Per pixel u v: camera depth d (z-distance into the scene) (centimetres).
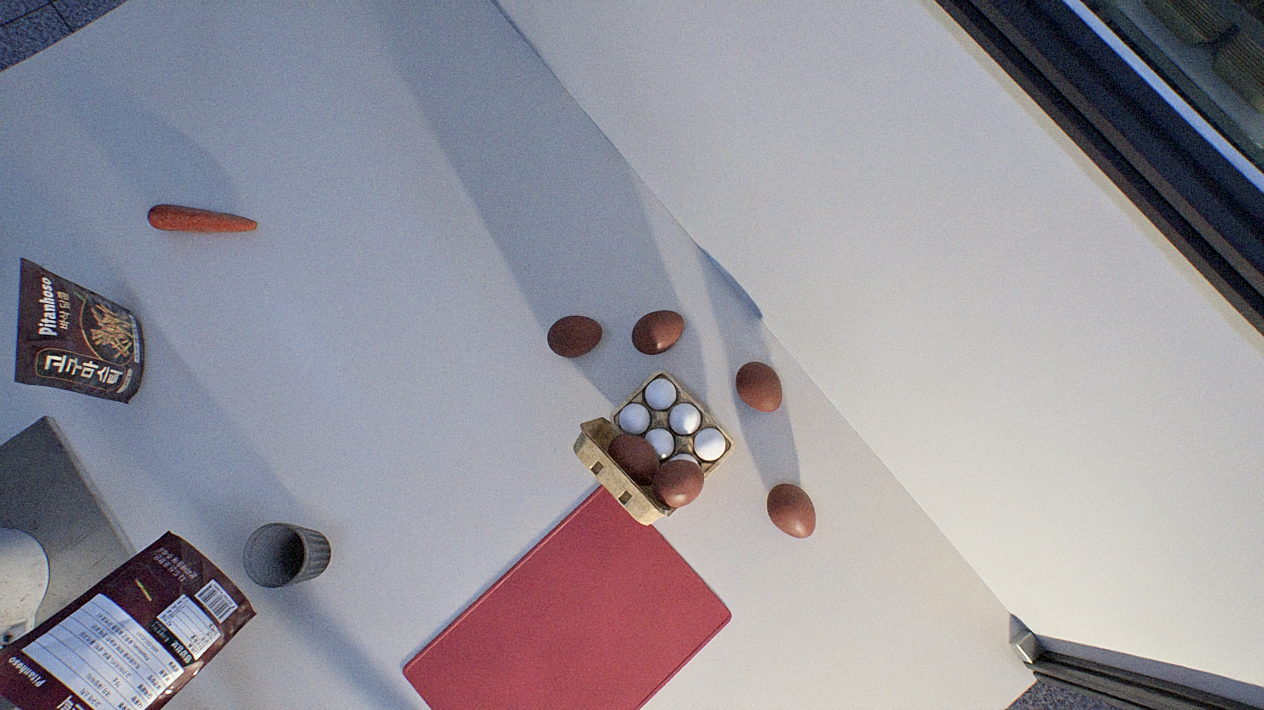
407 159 123.3
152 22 129.2
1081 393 60.4
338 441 114.1
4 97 126.5
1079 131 40.1
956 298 67.0
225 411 115.2
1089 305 53.1
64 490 111.4
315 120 124.9
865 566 109.4
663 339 111.2
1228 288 38.4
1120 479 63.3
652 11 80.8
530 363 116.1
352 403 115.2
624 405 111.1
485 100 125.3
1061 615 92.5
